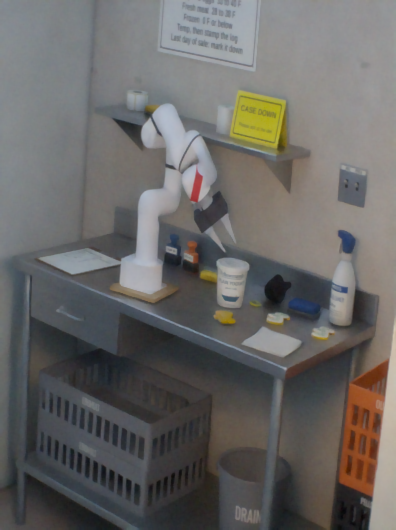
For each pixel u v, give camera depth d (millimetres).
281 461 3917
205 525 4000
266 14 4025
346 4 3804
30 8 4252
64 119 4530
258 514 3748
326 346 3612
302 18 3927
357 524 3561
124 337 3877
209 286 4072
